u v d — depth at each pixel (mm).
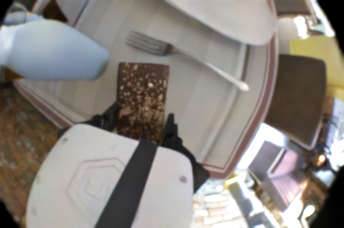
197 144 161
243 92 141
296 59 181
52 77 53
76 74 81
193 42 125
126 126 121
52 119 144
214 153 165
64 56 52
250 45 120
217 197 733
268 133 1015
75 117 146
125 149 60
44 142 464
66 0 77
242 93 141
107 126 105
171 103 145
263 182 720
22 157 199
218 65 132
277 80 315
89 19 107
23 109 479
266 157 876
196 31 120
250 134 156
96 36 118
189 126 153
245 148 162
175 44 126
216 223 439
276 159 707
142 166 52
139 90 111
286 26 553
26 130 373
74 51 60
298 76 192
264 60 122
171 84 139
